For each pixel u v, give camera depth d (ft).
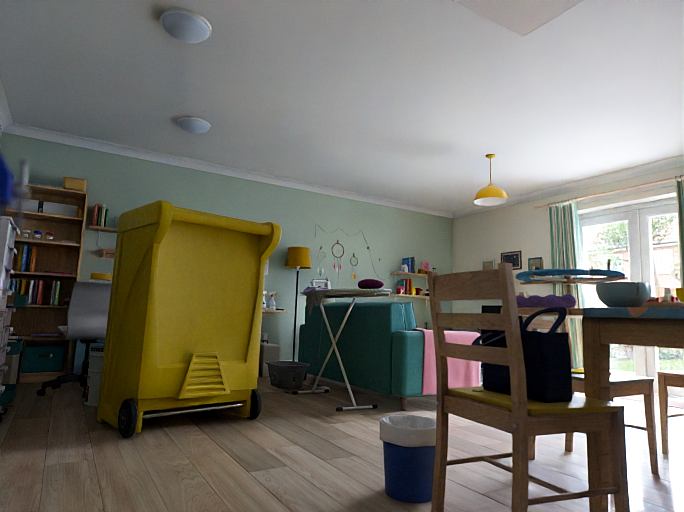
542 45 9.671
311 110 13.055
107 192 16.281
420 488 5.761
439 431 5.229
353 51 10.106
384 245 22.262
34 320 14.758
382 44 9.813
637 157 15.799
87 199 14.949
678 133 13.786
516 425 4.241
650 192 16.422
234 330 9.613
